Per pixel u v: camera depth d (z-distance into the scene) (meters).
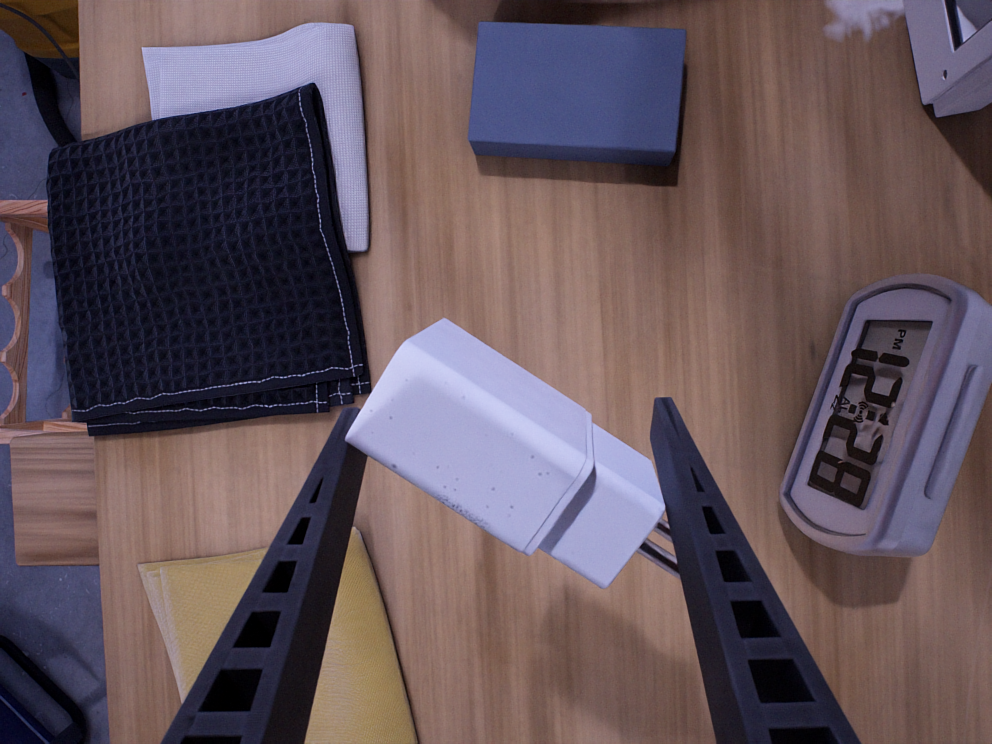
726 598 0.105
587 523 0.138
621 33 0.346
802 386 0.361
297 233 0.366
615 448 0.155
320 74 0.371
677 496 0.127
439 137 0.383
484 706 0.380
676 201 0.368
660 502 0.137
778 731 0.090
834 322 0.359
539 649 0.377
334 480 0.131
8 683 1.246
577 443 0.137
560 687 0.375
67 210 0.394
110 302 0.391
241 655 0.102
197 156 0.377
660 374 0.369
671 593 0.369
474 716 0.381
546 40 0.350
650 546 0.143
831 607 0.359
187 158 0.378
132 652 0.404
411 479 0.134
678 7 0.368
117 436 0.405
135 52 0.404
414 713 0.385
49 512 0.430
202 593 0.393
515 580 0.378
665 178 0.369
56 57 1.091
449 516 0.382
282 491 0.393
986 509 0.350
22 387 1.076
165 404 0.387
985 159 0.350
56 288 0.394
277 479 0.394
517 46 0.352
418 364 0.129
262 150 0.373
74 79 1.230
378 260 0.387
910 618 0.355
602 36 0.347
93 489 0.426
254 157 0.375
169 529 0.401
